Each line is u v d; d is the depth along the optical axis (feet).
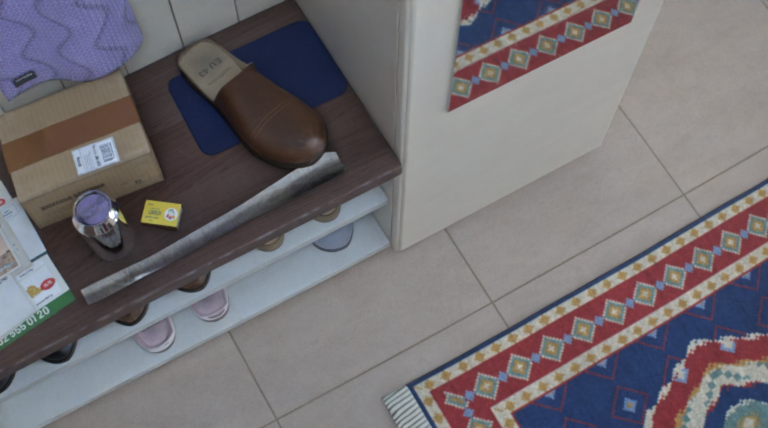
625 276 6.241
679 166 6.562
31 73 4.437
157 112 4.982
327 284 6.261
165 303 5.295
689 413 5.902
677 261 6.276
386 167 4.858
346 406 5.966
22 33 4.160
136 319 5.201
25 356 4.502
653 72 6.839
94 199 4.367
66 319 4.571
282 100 4.742
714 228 6.362
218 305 5.813
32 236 4.723
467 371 6.017
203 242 4.703
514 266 6.300
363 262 6.315
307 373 6.045
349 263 6.006
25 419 5.643
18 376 5.140
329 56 5.095
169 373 6.044
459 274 6.282
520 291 6.236
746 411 5.900
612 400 5.939
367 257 6.071
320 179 4.826
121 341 5.825
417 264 6.308
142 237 4.726
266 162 4.872
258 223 4.750
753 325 6.109
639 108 6.730
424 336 6.130
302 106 4.771
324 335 6.135
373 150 4.893
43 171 4.501
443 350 6.095
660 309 6.156
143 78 5.059
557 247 6.347
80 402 5.684
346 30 4.606
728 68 6.855
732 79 6.820
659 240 6.361
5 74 4.345
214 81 4.975
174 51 5.111
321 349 6.102
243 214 4.763
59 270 4.663
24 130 4.583
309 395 5.993
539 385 5.980
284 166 4.795
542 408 5.926
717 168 6.556
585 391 5.962
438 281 6.265
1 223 4.746
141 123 4.633
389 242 6.056
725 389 5.955
